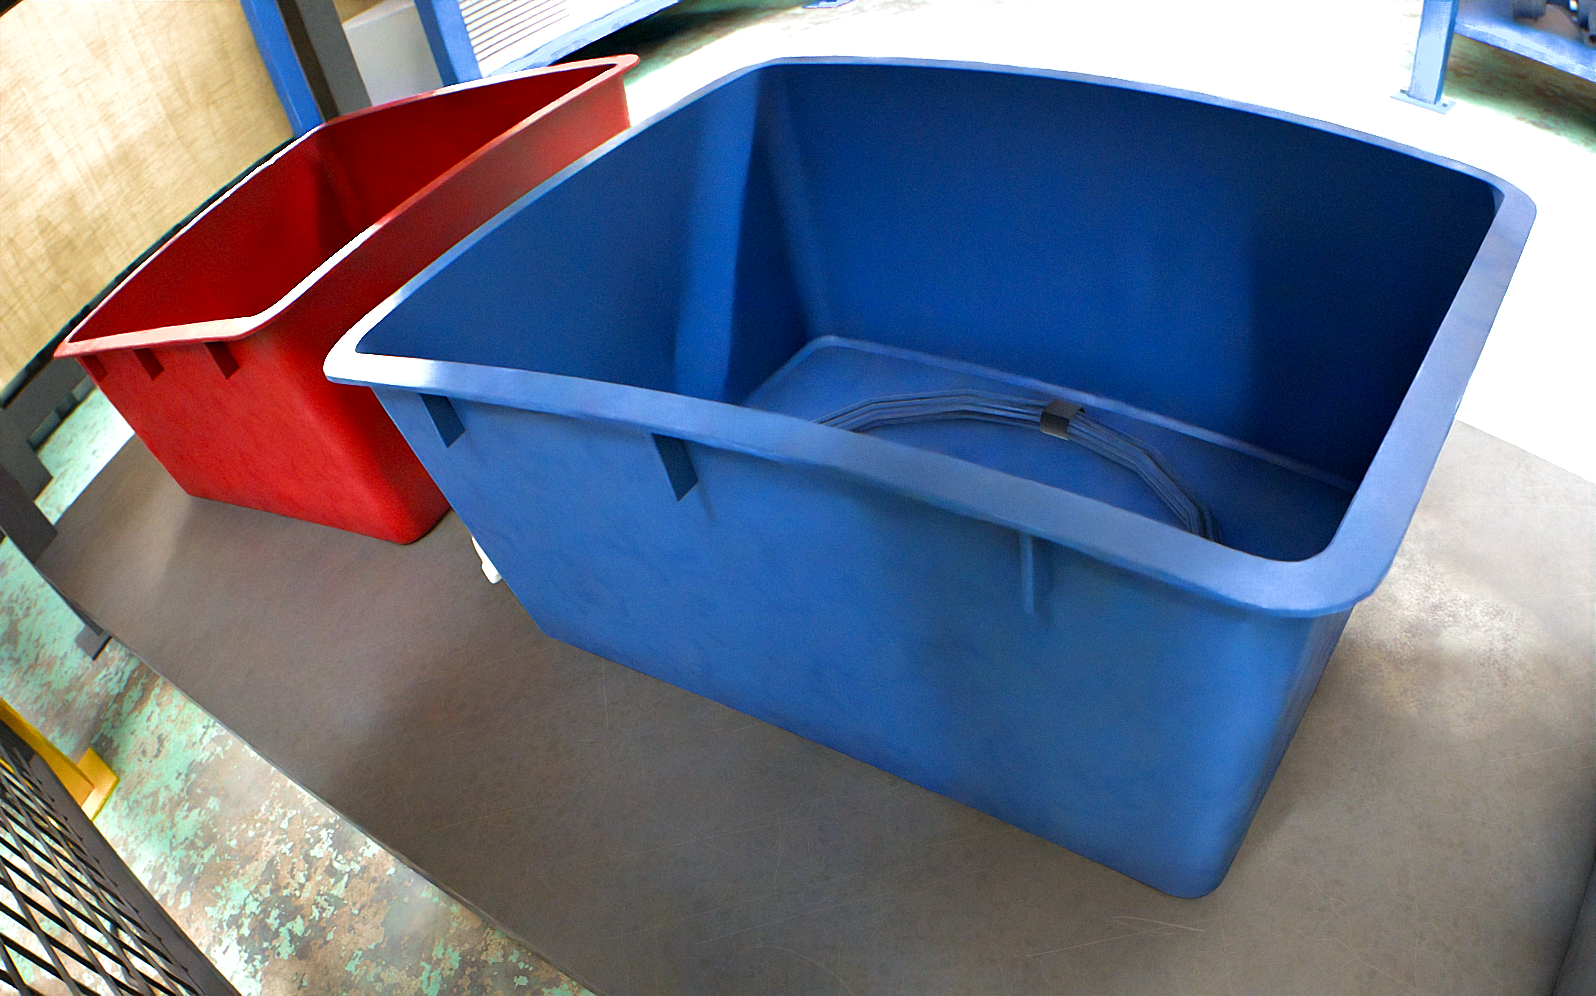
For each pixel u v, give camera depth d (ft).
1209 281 1.694
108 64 2.221
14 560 3.217
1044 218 1.707
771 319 2.044
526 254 1.377
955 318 2.029
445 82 3.331
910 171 1.704
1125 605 1.033
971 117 1.538
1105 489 1.970
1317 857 1.660
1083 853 1.637
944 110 1.540
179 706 2.607
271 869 2.334
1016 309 1.945
